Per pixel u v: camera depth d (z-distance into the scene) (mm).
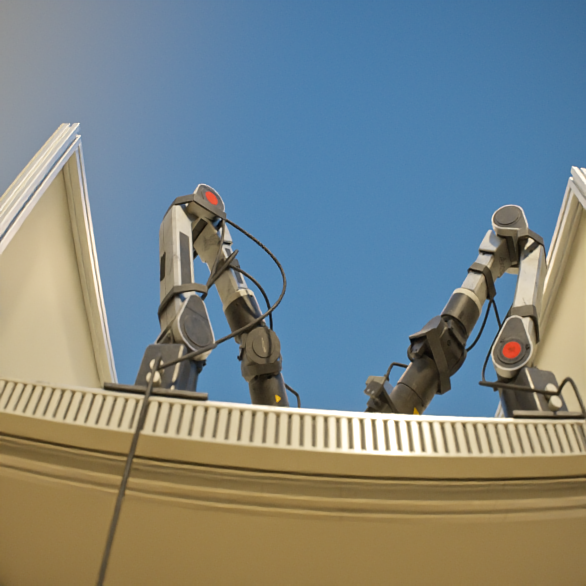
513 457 509
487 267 893
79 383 1325
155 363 561
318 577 668
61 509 622
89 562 689
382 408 768
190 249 848
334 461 516
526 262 849
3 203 871
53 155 1012
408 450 514
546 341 1317
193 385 687
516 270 939
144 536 637
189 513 602
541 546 631
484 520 535
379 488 538
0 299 900
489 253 914
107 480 521
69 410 522
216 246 926
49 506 621
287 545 628
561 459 512
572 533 617
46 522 643
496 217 931
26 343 1016
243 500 524
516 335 734
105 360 1442
